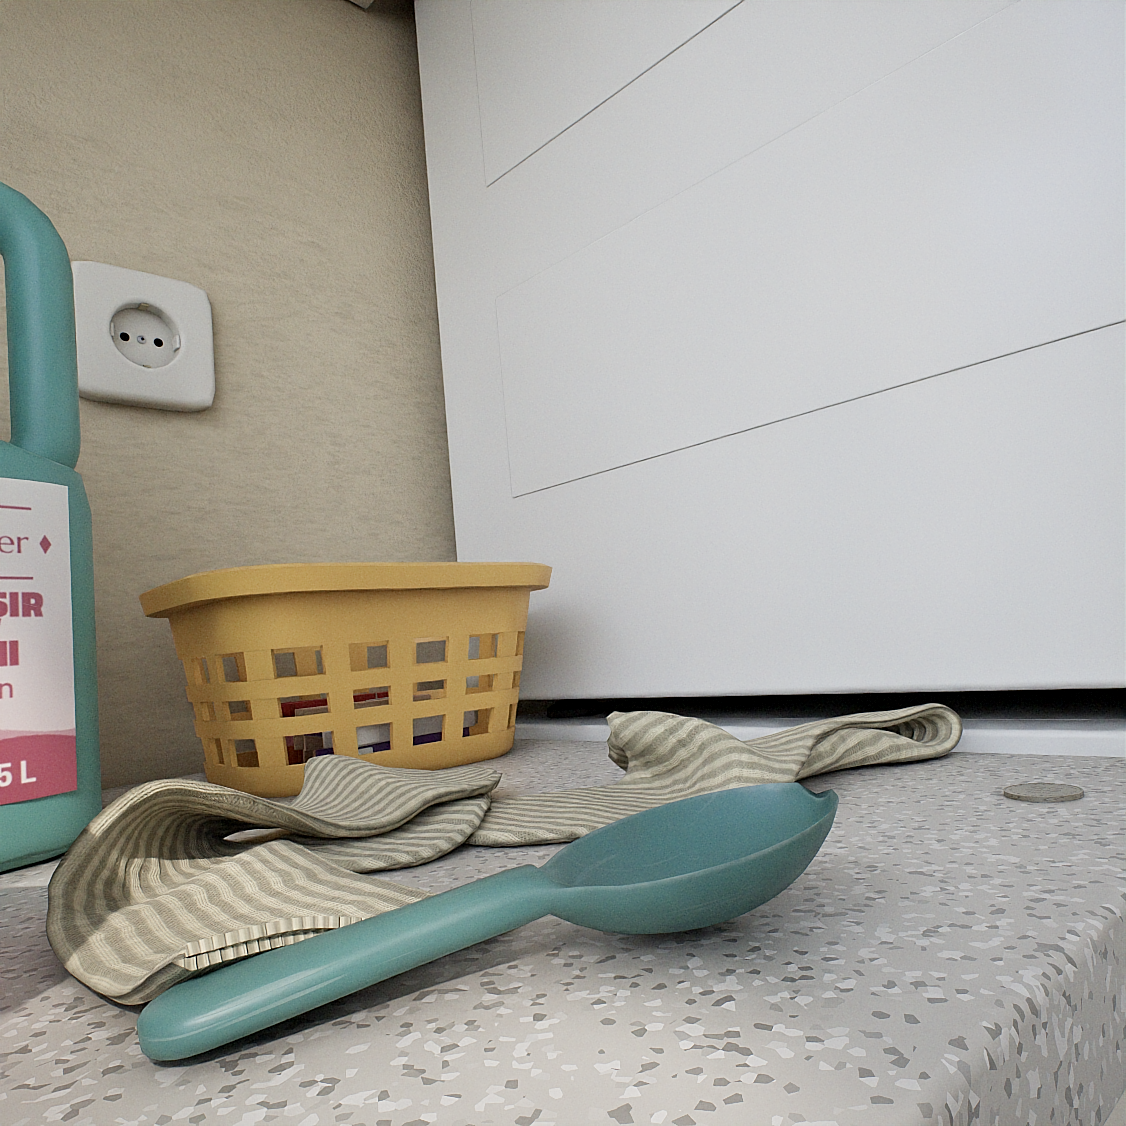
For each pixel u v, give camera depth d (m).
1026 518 0.336
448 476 0.656
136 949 0.164
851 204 0.389
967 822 0.221
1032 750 0.334
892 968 0.134
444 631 0.412
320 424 0.585
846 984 0.130
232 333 0.550
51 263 0.321
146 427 0.505
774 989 0.130
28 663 0.273
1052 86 0.328
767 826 0.180
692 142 0.457
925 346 0.364
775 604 0.418
